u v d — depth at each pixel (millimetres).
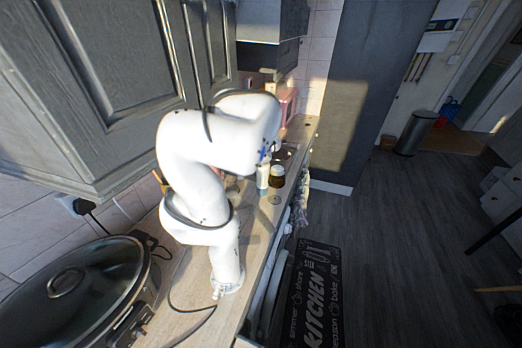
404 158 3146
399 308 1499
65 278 513
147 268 582
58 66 324
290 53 1534
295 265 1733
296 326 1392
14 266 591
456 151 3297
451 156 3180
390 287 1612
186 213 427
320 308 1480
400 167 2951
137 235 665
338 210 2266
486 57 3728
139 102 457
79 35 341
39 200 599
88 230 740
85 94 363
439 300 1551
